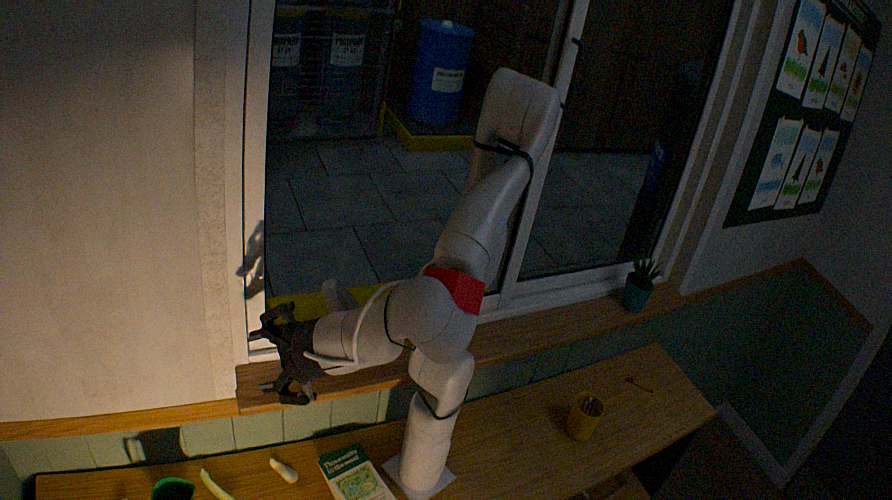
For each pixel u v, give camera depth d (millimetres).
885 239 1629
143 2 551
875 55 1550
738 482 2172
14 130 529
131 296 748
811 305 2014
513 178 680
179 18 587
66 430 793
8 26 459
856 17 1318
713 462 2265
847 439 1796
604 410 1209
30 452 772
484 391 1300
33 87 520
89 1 511
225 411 954
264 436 1041
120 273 720
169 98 634
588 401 1220
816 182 1725
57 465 820
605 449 1222
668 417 1341
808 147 1538
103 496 828
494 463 1142
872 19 1393
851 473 1753
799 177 1609
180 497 849
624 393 1392
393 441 1139
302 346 689
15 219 585
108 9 530
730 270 1665
